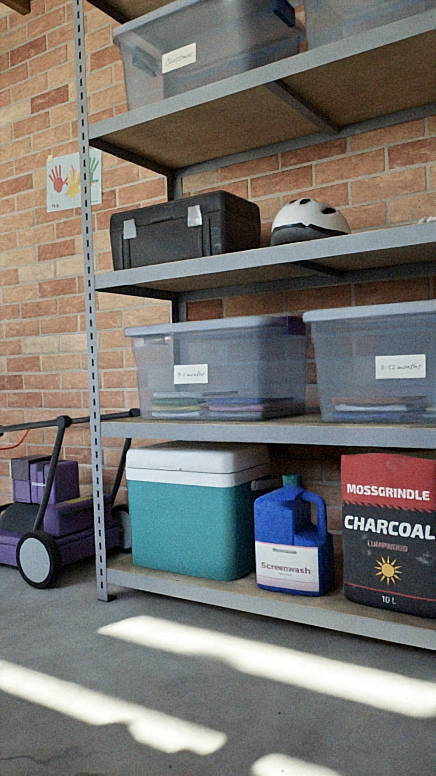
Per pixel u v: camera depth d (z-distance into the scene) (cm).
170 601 179.2
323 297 188.3
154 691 128.7
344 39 135.2
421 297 172.6
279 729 113.5
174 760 105.5
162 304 221.8
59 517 201.7
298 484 157.0
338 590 155.2
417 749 106.1
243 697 125.1
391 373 139.1
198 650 146.9
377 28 131.2
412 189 172.7
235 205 164.3
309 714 118.0
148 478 176.2
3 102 262.5
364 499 142.9
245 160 200.0
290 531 152.7
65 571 210.4
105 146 187.3
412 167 172.9
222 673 135.3
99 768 104.1
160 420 177.1
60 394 251.1
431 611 134.8
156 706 122.9
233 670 136.5
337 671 134.4
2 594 190.1
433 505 133.9
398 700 121.8
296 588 152.5
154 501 175.7
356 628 139.2
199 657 143.3
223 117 172.9
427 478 134.2
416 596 136.3
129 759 106.2
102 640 154.4
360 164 180.4
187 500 169.4
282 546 153.9
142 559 179.5
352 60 143.4
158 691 128.6
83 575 205.5
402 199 174.3
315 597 151.1
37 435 259.6
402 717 115.9
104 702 125.1
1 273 267.5
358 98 163.8
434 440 128.4
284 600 149.8
